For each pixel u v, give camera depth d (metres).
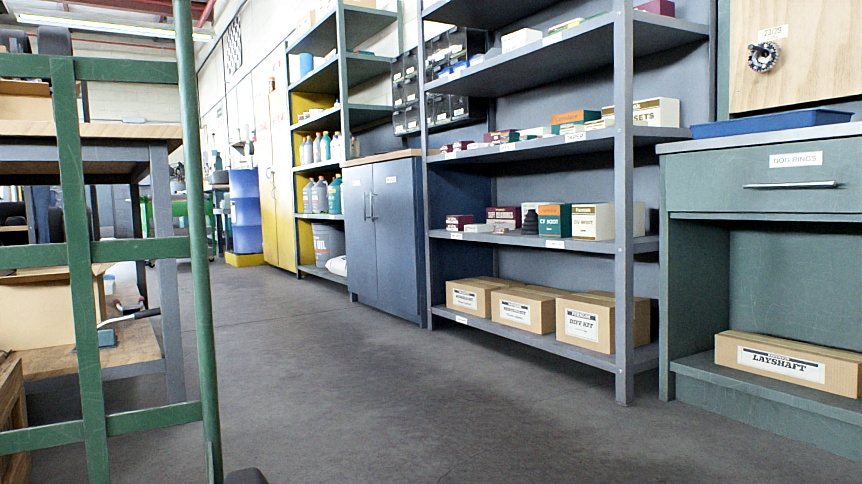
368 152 4.284
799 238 1.619
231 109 8.625
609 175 2.219
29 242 3.969
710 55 1.789
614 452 1.371
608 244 1.685
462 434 1.504
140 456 1.439
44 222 4.201
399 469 1.323
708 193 1.497
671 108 1.890
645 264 2.100
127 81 0.836
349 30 3.851
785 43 1.583
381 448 1.437
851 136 1.225
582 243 1.778
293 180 4.508
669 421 1.541
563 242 1.849
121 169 2.823
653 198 2.048
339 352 2.349
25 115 1.779
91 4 8.457
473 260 2.856
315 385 1.942
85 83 4.482
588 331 1.859
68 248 0.818
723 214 1.491
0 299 1.691
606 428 1.510
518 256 2.754
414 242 2.672
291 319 3.033
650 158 2.047
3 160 1.424
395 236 2.844
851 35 1.444
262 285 4.297
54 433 0.832
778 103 1.611
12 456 1.220
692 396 1.646
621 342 1.664
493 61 2.107
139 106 11.315
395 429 1.552
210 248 6.110
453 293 2.576
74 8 9.721
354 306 3.336
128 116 11.223
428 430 1.537
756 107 1.666
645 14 1.621
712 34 1.789
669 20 1.679
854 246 1.501
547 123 2.505
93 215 4.563
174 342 1.656
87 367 0.839
